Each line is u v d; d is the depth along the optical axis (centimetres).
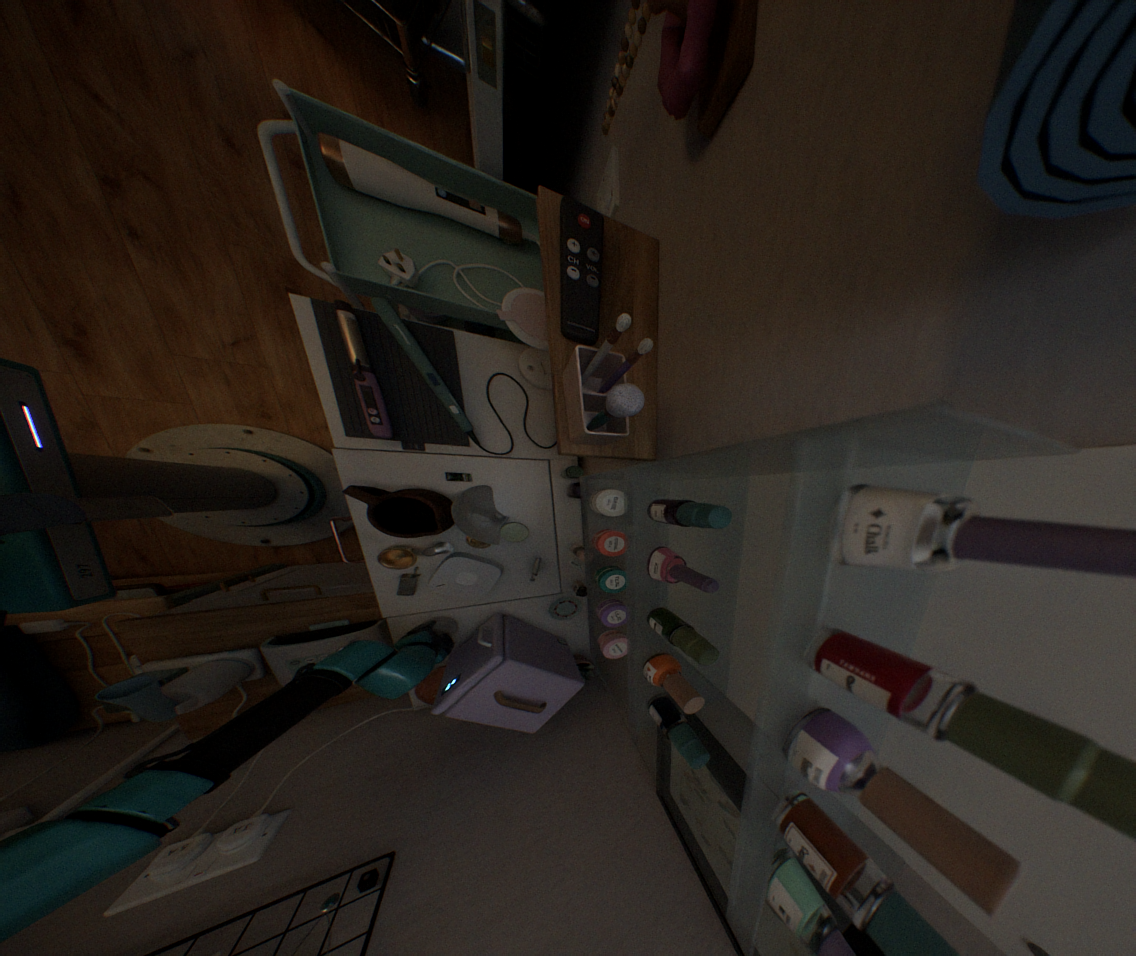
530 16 38.9
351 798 57.0
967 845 8.5
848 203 17.8
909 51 14.6
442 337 60.3
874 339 17.5
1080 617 12.0
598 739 71.3
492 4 35.7
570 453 37.8
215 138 82.3
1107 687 11.7
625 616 38.9
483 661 59.2
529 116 87.3
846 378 19.1
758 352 25.0
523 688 62.6
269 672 71.3
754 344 25.3
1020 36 6.0
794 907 14.5
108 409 86.1
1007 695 14.2
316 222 93.8
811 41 18.4
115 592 50.9
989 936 15.9
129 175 78.2
